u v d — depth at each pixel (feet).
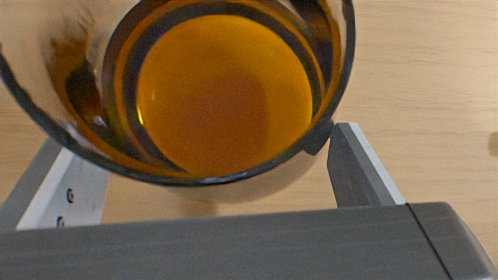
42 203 0.270
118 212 0.562
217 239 0.227
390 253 0.247
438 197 0.694
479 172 0.714
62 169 0.303
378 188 0.357
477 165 0.712
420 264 0.245
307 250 0.235
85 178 0.344
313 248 0.237
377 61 0.656
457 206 0.704
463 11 0.696
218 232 0.231
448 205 0.297
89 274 0.195
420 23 0.675
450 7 0.689
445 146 0.694
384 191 0.355
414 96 0.676
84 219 0.336
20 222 0.253
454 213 0.294
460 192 0.705
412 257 0.248
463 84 0.700
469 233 0.298
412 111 0.676
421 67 0.678
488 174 0.719
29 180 0.287
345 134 0.436
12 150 0.526
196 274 0.207
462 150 0.703
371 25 0.652
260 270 0.217
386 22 0.659
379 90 0.659
